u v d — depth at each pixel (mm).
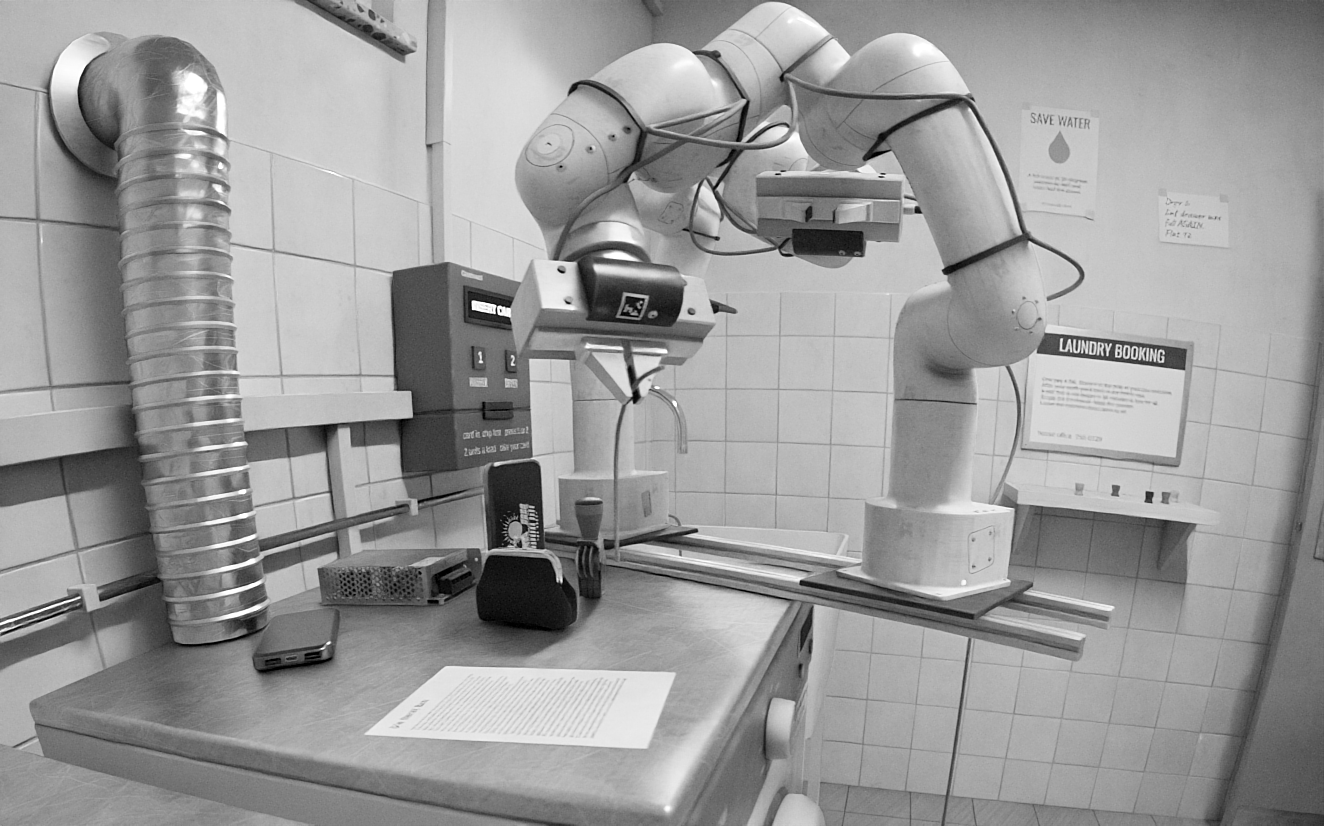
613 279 452
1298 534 1518
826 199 595
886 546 661
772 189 603
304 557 857
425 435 993
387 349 945
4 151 379
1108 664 2049
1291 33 1256
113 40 422
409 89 856
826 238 625
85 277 493
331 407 816
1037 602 697
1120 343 1707
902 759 2318
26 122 387
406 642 599
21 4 338
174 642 611
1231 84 1367
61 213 450
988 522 649
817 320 1886
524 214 1242
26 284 440
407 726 437
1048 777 2224
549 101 1237
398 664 546
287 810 422
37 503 499
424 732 430
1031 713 2162
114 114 425
